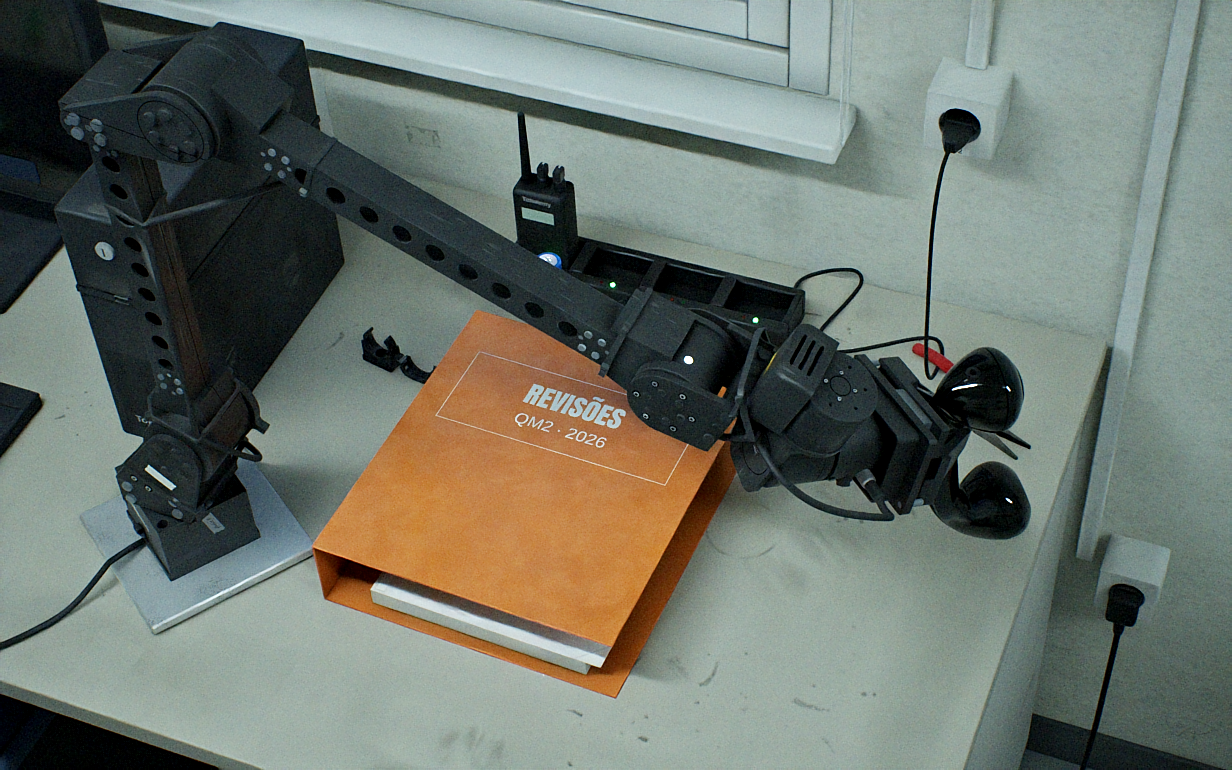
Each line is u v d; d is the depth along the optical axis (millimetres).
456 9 2085
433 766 1721
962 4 1855
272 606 1845
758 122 1959
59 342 2093
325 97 2249
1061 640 2414
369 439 1983
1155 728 2461
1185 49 1785
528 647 1783
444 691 1773
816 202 2086
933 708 1742
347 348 2071
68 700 1782
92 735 2643
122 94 1495
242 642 1818
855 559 1858
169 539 1819
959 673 1766
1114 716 2474
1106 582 2233
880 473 1506
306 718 1759
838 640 1795
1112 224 1962
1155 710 2437
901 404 1479
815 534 1880
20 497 1948
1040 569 2074
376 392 2027
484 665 1791
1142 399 2103
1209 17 1768
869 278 2131
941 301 2115
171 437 1737
